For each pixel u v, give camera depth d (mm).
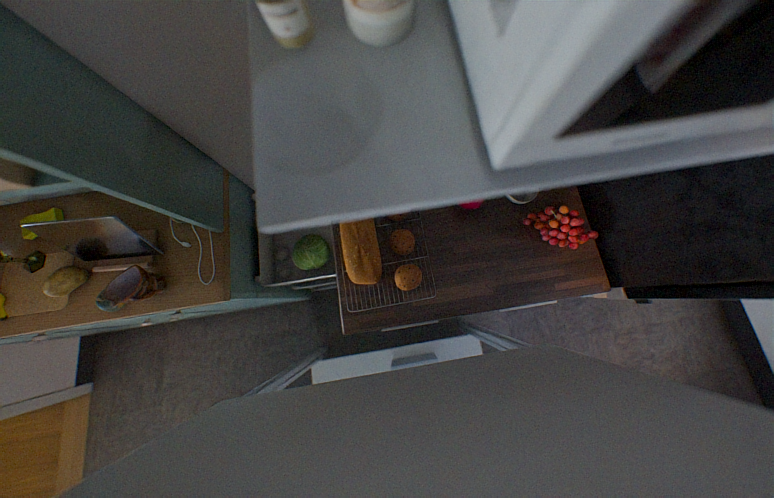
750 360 1488
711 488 209
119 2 415
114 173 516
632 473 236
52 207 862
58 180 469
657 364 1525
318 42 385
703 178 518
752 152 337
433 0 397
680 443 263
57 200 867
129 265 787
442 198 326
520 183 328
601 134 273
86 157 471
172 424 1521
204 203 760
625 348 1548
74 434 1519
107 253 777
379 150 343
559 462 266
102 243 742
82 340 1562
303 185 335
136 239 738
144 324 1049
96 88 508
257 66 378
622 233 719
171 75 546
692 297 574
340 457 342
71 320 779
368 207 326
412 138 346
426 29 385
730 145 332
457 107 354
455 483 261
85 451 1500
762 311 1368
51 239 715
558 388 433
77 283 769
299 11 340
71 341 1516
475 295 765
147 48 488
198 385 1564
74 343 1528
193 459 406
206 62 531
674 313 1584
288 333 1617
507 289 766
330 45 383
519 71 232
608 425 312
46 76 431
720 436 263
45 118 421
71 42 459
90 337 1604
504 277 774
